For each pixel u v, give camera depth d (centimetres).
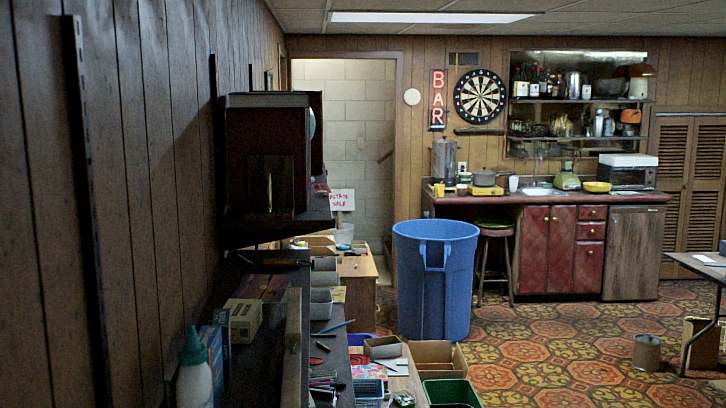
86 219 59.5
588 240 489.2
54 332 53.5
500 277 515.7
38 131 50.9
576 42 507.3
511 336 437.2
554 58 507.9
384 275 574.2
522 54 505.1
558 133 520.7
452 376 318.0
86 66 61.9
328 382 154.7
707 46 516.8
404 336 434.3
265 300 118.2
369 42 494.0
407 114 507.9
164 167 93.2
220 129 149.7
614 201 480.0
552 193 510.7
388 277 568.4
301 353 97.2
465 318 427.8
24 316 48.0
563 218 482.4
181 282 104.4
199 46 123.2
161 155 91.5
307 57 491.4
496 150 520.0
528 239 483.3
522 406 343.1
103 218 66.2
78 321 58.9
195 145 117.6
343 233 602.6
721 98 526.8
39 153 51.1
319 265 246.6
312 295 208.9
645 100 495.3
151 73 86.6
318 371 162.5
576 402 347.4
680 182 540.1
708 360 385.2
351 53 493.5
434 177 496.0
